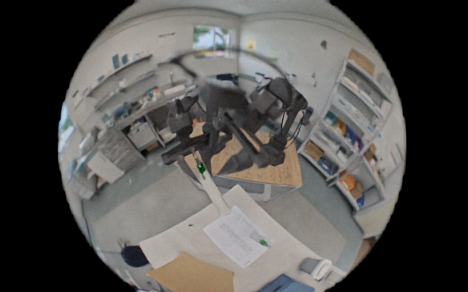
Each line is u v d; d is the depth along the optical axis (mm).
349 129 786
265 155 130
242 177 575
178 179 1264
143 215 792
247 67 1871
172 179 1252
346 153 924
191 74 71
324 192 1099
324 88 937
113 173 882
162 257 179
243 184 1039
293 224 866
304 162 1523
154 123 1647
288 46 932
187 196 1120
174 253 220
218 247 284
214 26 967
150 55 705
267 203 1102
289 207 1037
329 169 1216
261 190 992
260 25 896
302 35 597
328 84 841
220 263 222
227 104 100
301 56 905
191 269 134
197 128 853
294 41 784
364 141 590
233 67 2004
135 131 1033
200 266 175
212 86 79
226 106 101
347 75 433
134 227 603
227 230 346
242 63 1890
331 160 1321
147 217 794
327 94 946
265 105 131
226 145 735
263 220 377
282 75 69
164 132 1460
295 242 268
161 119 1722
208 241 301
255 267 202
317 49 607
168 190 1133
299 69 1093
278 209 1036
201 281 84
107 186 811
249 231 343
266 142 771
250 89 2213
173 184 1204
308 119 1369
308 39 584
